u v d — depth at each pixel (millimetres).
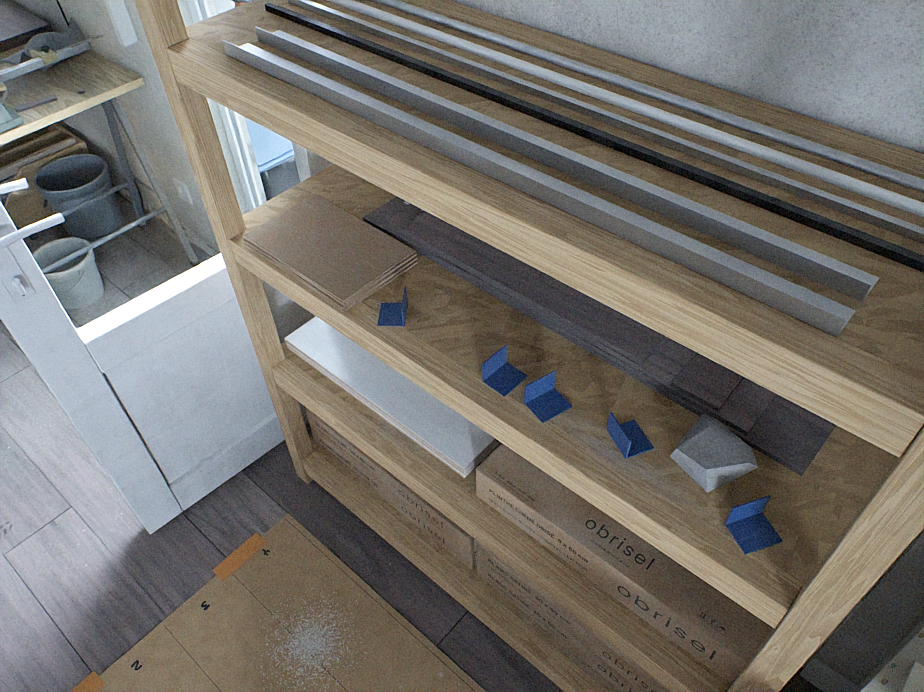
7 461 2225
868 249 786
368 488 1989
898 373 665
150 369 1743
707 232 810
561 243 814
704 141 949
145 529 2051
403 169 935
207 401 1935
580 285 832
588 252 796
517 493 1391
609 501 1059
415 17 1247
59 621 1871
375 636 1822
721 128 970
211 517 2073
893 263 771
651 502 1031
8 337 2612
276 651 1802
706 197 862
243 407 2049
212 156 1353
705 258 751
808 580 901
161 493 1964
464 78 1084
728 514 1015
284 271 1402
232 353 1911
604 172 863
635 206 853
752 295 738
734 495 1036
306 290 1363
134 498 1901
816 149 917
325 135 1013
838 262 770
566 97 1016
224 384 1948
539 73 1080
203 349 1831
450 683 1740
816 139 946
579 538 1322
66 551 2009
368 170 991
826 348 688
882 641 1485
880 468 1061
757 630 1199
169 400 1837
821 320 700
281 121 1072
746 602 970
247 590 1915
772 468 1066
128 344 1639
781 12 941
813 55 944
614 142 933
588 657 1623
